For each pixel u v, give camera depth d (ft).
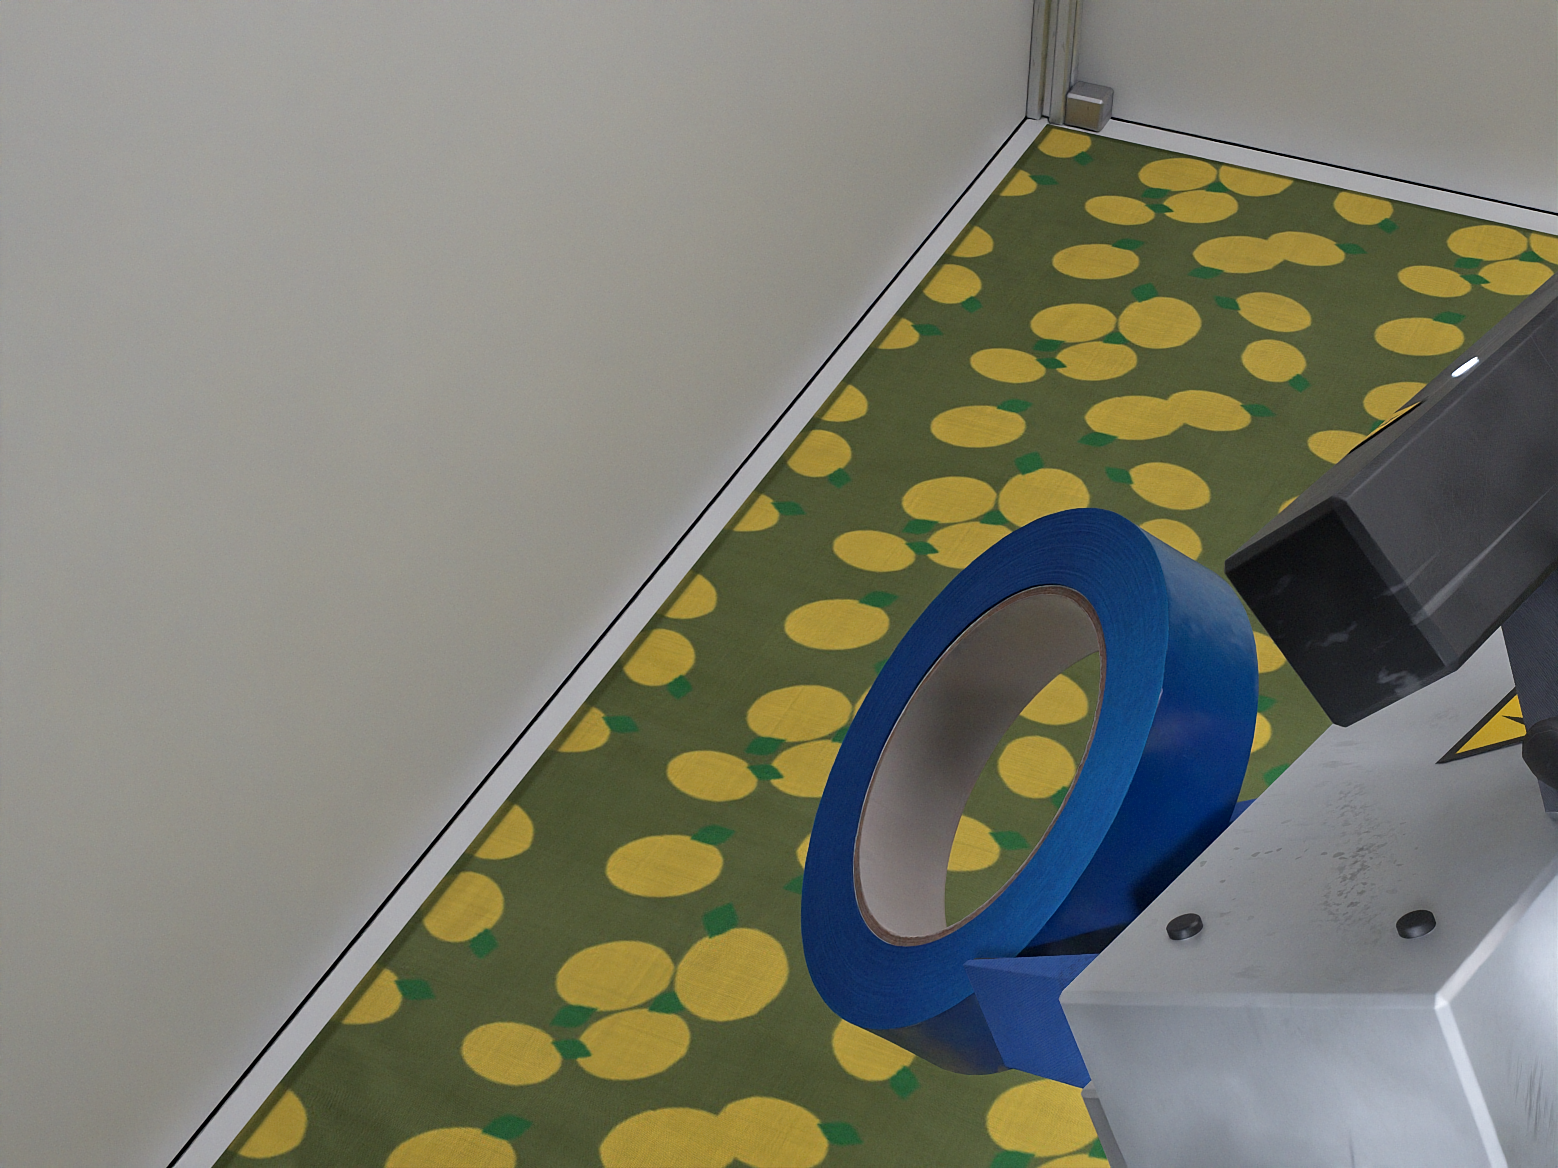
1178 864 1.832
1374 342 4.322
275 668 2.942
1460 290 4.447
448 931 3.286
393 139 2.887
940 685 2.102
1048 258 4.502
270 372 2.781
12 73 2.288
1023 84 4.819
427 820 3.378
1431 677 1.351
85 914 2.720
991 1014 1.831
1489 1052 1.438
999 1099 3.094
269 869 3.042
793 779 3.506
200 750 2.843
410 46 2.870
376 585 3.104
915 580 3.830
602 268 3.436
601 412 3.543
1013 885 1.868
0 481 2.416
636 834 3.422
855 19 4.008
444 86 2.957
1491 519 1.393
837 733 3.576
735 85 3.670
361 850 3.236
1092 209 4.627
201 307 2.637
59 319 2.435
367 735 3.176
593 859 3.386
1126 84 4.837
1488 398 1.429
